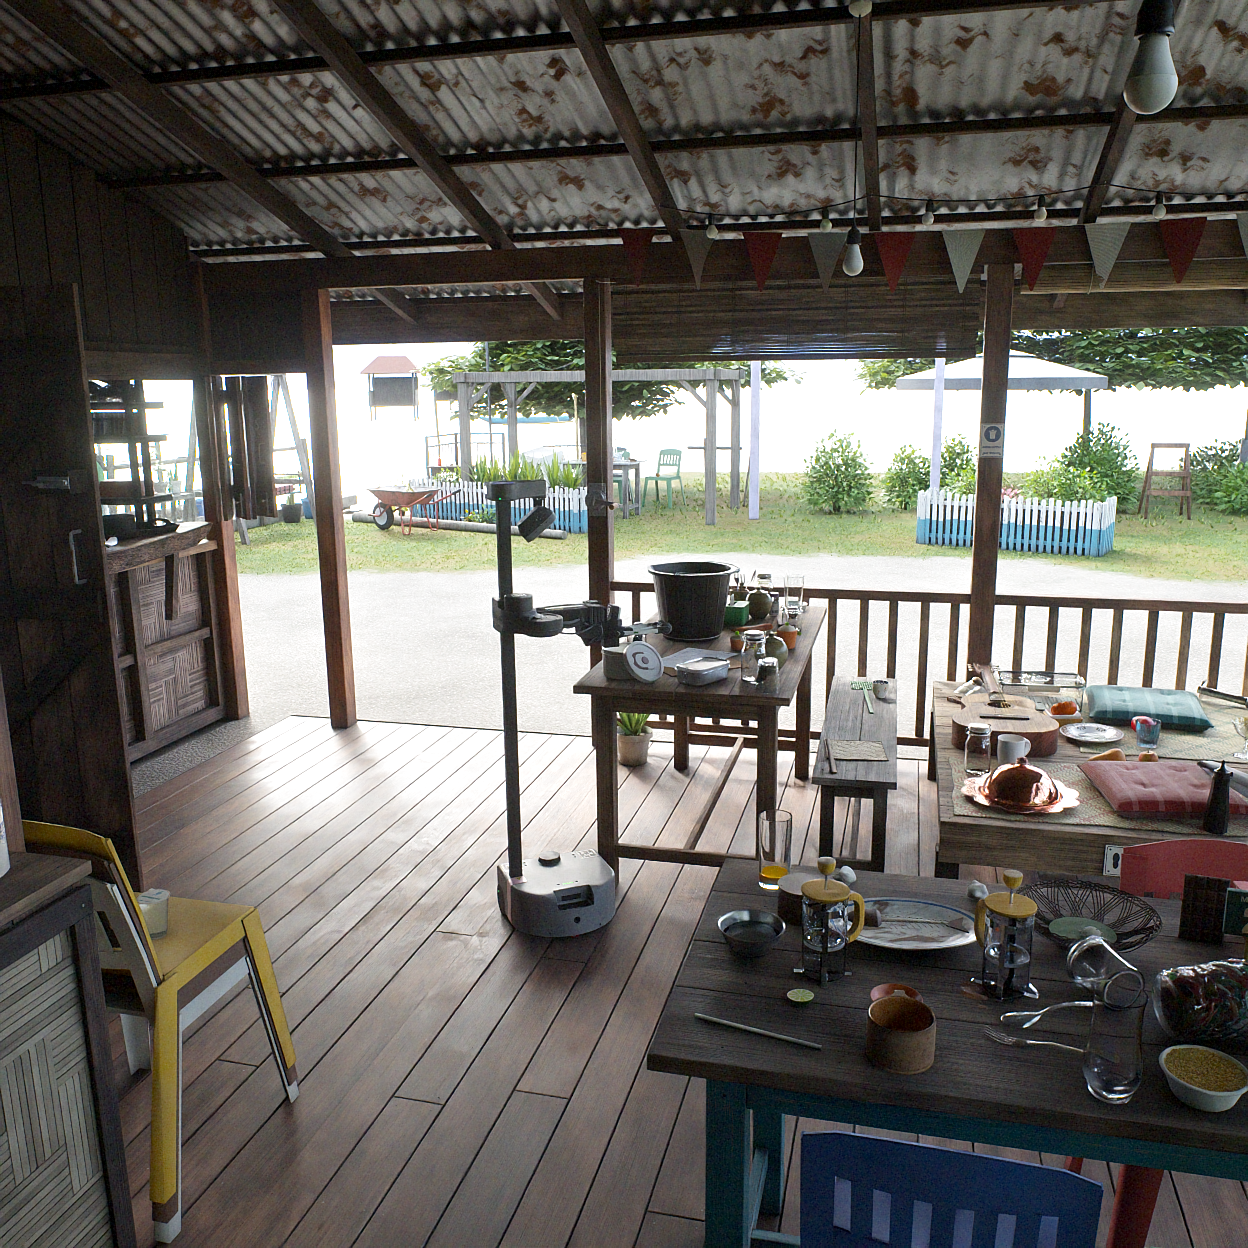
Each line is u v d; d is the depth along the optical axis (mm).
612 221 4940
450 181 4386
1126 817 3250
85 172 4612
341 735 5484
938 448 13556
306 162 4519
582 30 3277
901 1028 1621
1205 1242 2185
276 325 5278
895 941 1893
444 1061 2818
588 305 4841
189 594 5502
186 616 5487
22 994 1698
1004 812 3298
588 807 4512
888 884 2126
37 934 1706
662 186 4337
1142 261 4289
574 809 4491
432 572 10278
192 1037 2930
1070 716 4091
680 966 3277
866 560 10683
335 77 3893
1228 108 3650
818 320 4641
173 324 5210
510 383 15687
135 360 4861
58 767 3686
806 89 3766
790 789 4685
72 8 3539
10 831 1998
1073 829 3175
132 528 4922
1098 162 4008
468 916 3591
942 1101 1494
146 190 4886
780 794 4629
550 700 6050
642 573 10090
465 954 3351
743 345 4754
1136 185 4280
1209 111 3666
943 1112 1498
